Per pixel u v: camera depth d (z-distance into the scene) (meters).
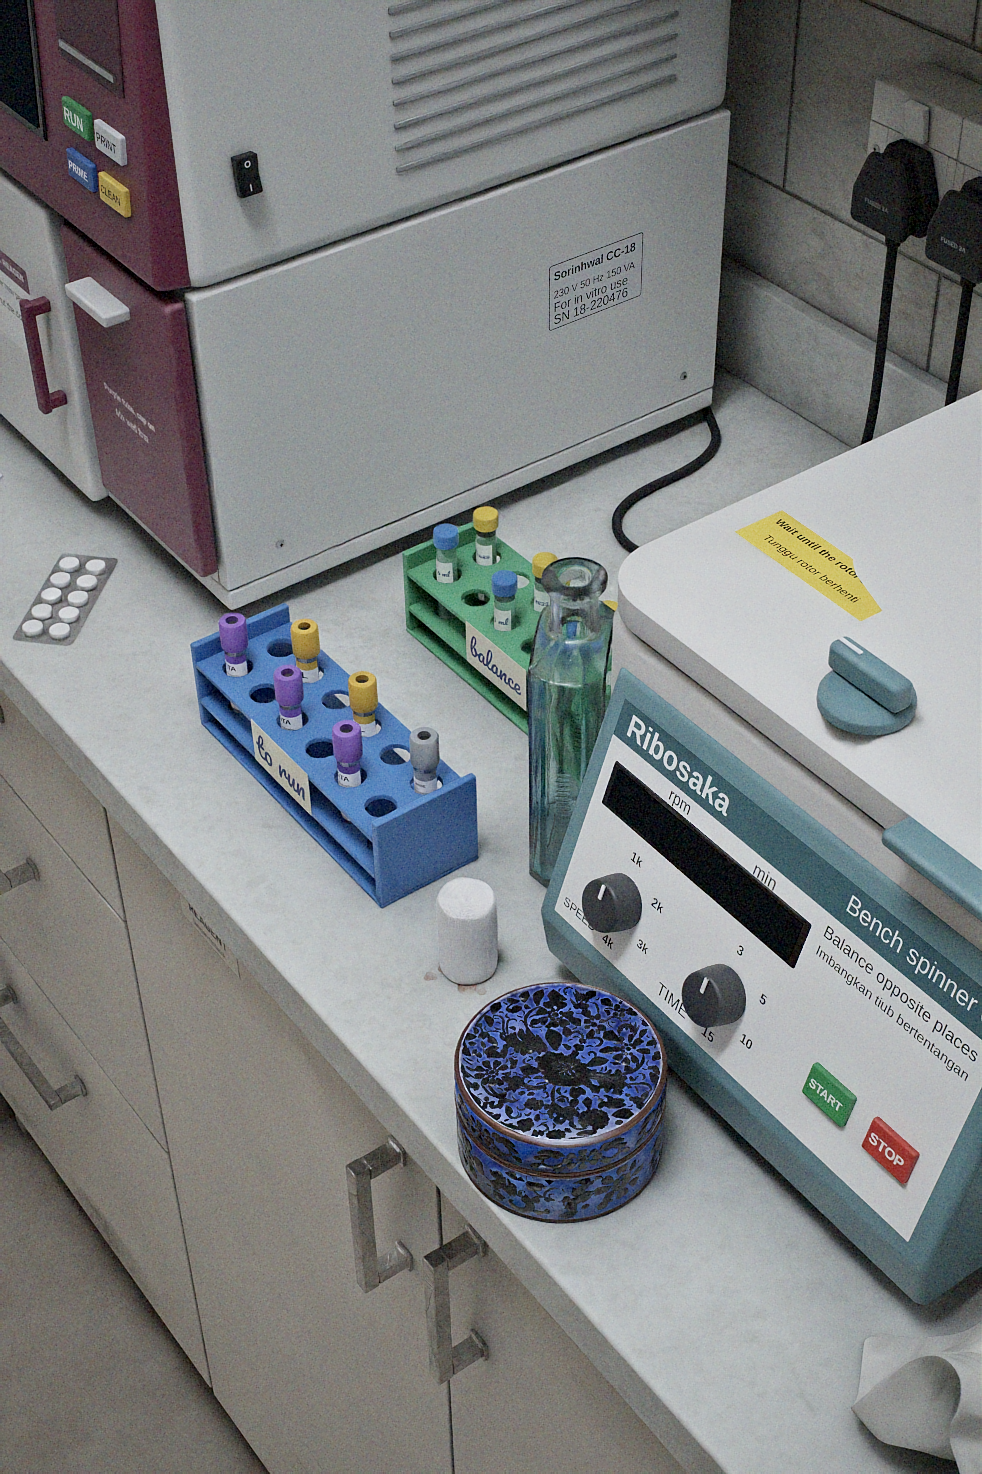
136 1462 1.860
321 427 1.284
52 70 1.174
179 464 1.249
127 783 1.222
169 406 1.225
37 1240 2.040
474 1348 1.153
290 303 1.220
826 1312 0.944
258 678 1.214
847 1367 0.922
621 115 1.296
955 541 0.975
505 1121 0.954
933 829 0.850
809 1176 0.948
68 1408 1.901
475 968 1.088
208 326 1.193
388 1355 1.317
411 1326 1.253
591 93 1.272
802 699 0.902
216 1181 1.496
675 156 1.342
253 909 1.142
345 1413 1.460
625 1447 1.043
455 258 1.277
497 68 1.218
